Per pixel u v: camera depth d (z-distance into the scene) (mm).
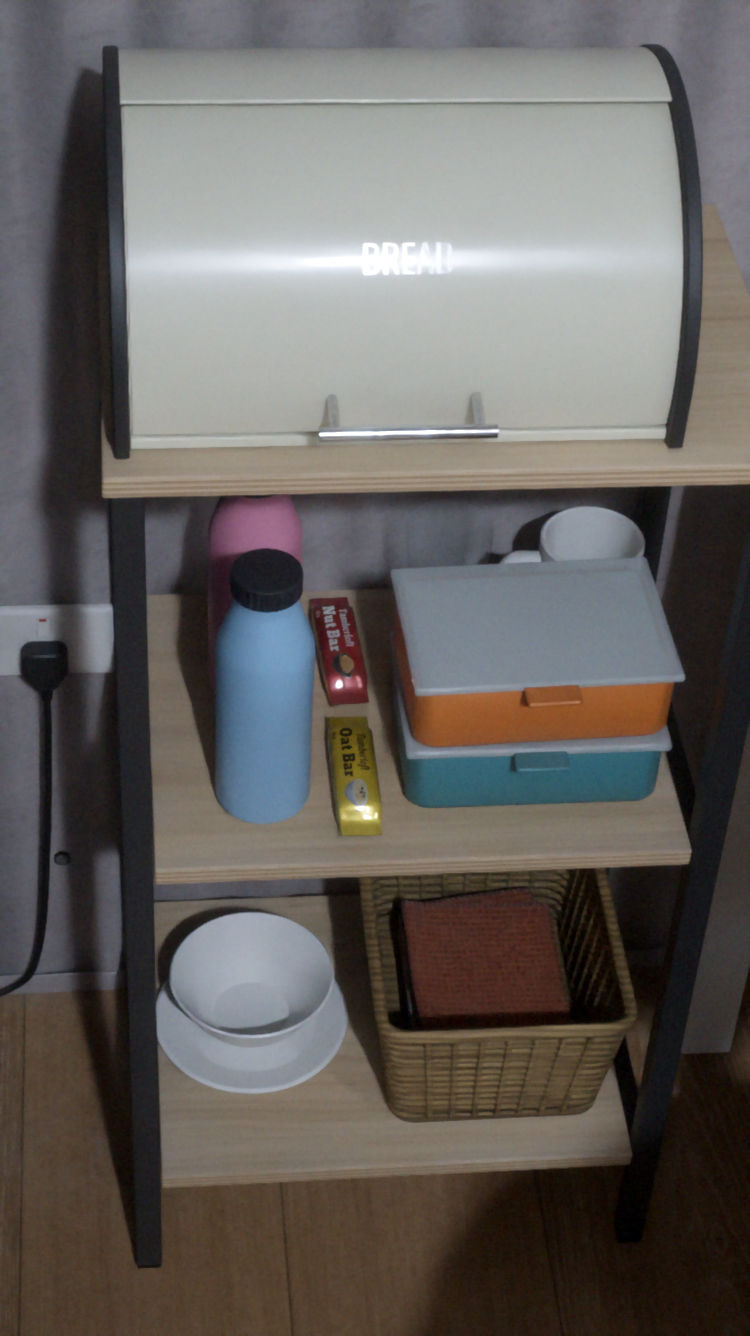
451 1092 1996
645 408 1519
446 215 1458
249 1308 2044
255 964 2114
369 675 1897
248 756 1723
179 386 1472
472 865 1761
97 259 1757
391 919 2192
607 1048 1968
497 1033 1934
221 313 1452
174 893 2223
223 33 1656
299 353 1467
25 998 2281
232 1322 2033
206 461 1502
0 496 1891
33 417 1861
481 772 1767
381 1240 2100
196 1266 2072
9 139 1696
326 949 2079
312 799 1793
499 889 2183
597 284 1471
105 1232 2093
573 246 1466
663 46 1695
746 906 2126
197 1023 2092
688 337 1479
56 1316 2030
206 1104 2039
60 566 1958
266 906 2207
